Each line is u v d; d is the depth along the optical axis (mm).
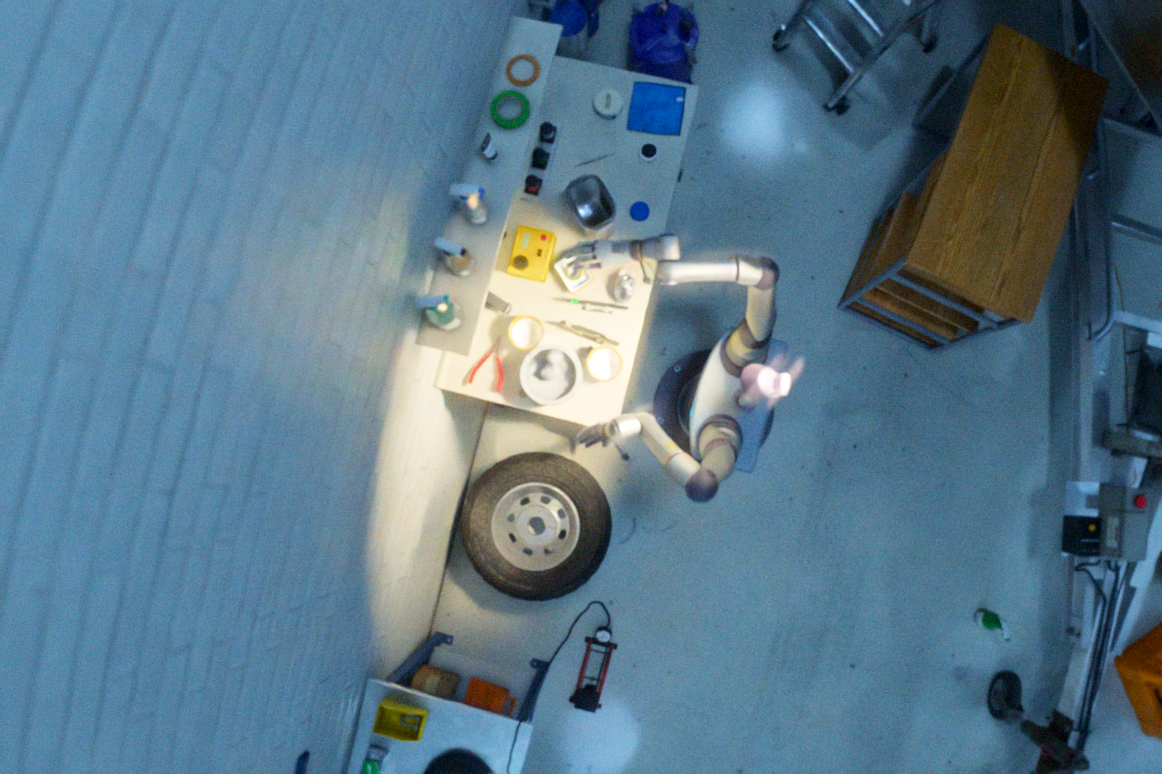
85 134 809
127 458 1037
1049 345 3511
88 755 1040
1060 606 3378
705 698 3400
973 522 3438
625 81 2776
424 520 2914
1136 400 2906
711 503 3493
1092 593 2817
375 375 2016
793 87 3687
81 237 848
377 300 1900
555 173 2747
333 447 1838
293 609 1795
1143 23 2066
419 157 1933
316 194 1438
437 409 2727
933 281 2744
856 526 3458
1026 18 3691
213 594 1378
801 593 3435
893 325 3487
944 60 3678
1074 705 2778
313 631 1964
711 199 3640
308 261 1477
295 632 1836
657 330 3584
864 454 3491
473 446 3505
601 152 2750
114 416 989
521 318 2642
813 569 3445
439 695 3084
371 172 1665
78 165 811
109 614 1054
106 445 983
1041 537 3417
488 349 2689
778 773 3349
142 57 866
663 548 3479
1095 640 2802
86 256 865
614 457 3530
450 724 2557
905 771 3325
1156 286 3520
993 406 3491
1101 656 2772
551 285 2705
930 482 3466
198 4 940
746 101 3686
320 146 1401
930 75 3672
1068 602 2957
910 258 2588
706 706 3396
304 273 1473
